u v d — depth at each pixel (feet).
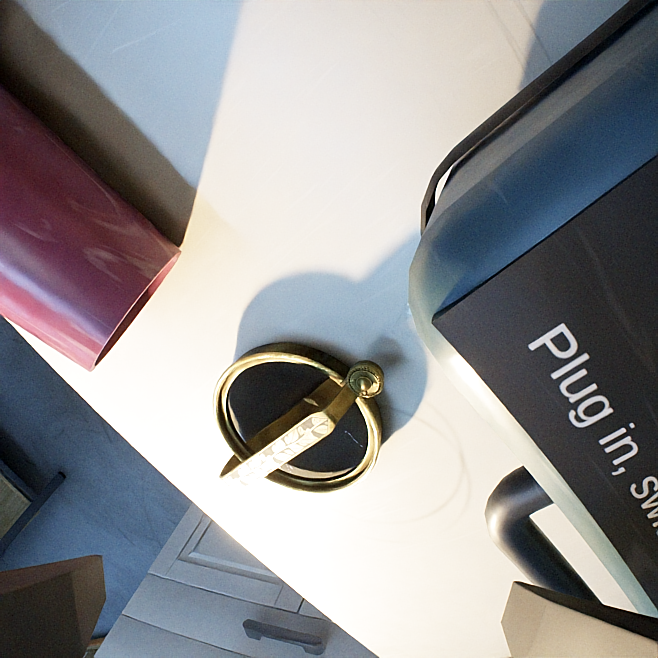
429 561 0.833
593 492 0.285
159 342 0.768
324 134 0.515
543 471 0.299
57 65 0.556
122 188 0.637
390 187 0.524
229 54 0.492
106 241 0.532
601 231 0.205
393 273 0.580
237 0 0.451
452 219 0.259
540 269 0.228
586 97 0.202
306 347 0.664
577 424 0.264
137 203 0.643
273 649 3.383
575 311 0.232
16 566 10.339
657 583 0.304
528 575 0.485
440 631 0.940
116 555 7.884
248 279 0.652
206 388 0.786
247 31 0.470
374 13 0.420
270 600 3.709
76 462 6.729
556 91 0.274
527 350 0.253
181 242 0.655
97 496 7.026
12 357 5.975
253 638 3.466
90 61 0.541
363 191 0.537
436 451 0.700
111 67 0.539
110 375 0.850
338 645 3.337
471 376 0.281
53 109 0.597
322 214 0.569
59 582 0.254
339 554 0.903
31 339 0.876
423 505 0.765
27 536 8.993
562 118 0.212
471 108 0.445
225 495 0.920
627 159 0.185
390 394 0.675
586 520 0.305
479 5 0.379
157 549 7.246
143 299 0.703
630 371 0.236
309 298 0.637
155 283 0.694
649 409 0.242
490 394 0.281
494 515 0.460
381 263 0.578
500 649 0.915
